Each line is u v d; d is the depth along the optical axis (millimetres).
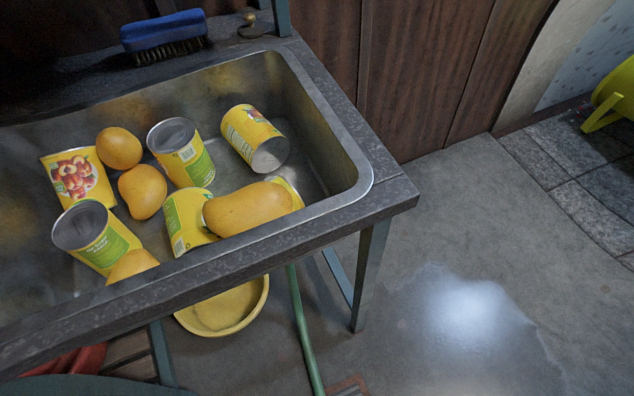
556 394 912
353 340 1014
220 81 568
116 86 533
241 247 364
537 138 1415
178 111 576
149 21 545
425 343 1000
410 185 401
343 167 459
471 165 1351
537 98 1369
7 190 461
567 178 1297
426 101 1120
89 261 448
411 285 1098
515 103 1326
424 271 1121
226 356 1003
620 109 1284
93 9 555
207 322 1056
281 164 603
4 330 327
